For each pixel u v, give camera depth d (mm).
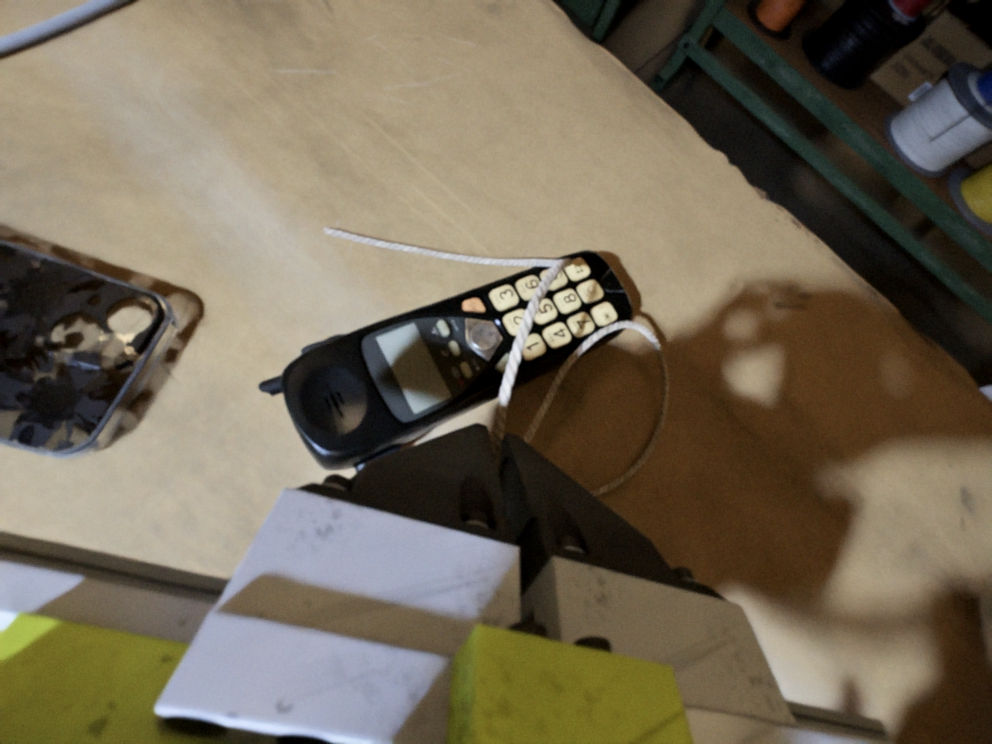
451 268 241
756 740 64
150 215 205
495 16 316
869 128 1530
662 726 51
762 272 309
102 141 210
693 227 304
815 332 305
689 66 1867
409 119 265
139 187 208
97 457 171
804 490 260
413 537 71
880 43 1444
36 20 219
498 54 304
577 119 306
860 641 239
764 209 332
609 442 234
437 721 51
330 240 226
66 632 53
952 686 246
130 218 202
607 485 222
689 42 1631
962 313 1855
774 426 269
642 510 227
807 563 245
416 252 234
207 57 240
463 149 269
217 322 198
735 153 1766
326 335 210
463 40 299
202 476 178
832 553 251
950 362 336
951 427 313
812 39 1582
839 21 1480
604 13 1647
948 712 240
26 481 163
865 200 1632
